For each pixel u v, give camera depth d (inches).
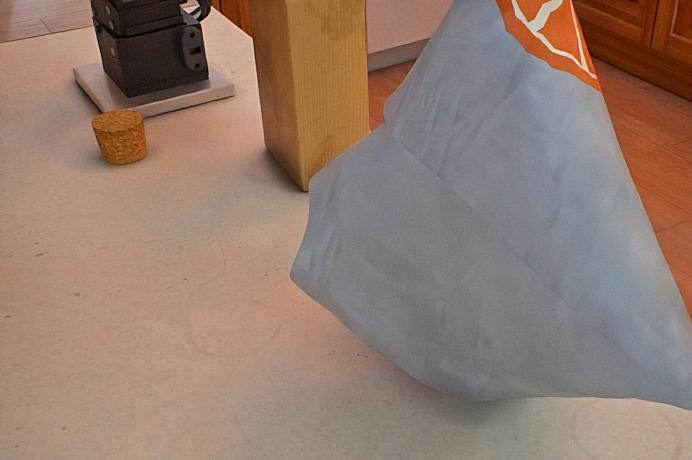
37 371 27.51
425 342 24.05
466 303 22.52
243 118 40.71
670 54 116.02
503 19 19.51
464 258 21.99
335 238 24.80
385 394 26.05
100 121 37.43
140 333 28.72
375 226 23.79
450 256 22.35
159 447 24.78
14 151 38.83
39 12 51.92
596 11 125.16
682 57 114.52
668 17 114.58
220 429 25.21
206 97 41.93
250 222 33.72
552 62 19.21
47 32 49.50
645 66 123.91
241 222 33.74
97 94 41.72
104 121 37.41
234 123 40.34
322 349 27.73
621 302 18.55
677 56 115.15
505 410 25.37
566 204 19.05
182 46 41.00
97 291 30.61
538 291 20.00
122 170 37.24
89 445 24.98
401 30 126.75
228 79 42.70
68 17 51.23
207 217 34.11
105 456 24.63
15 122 41.03
